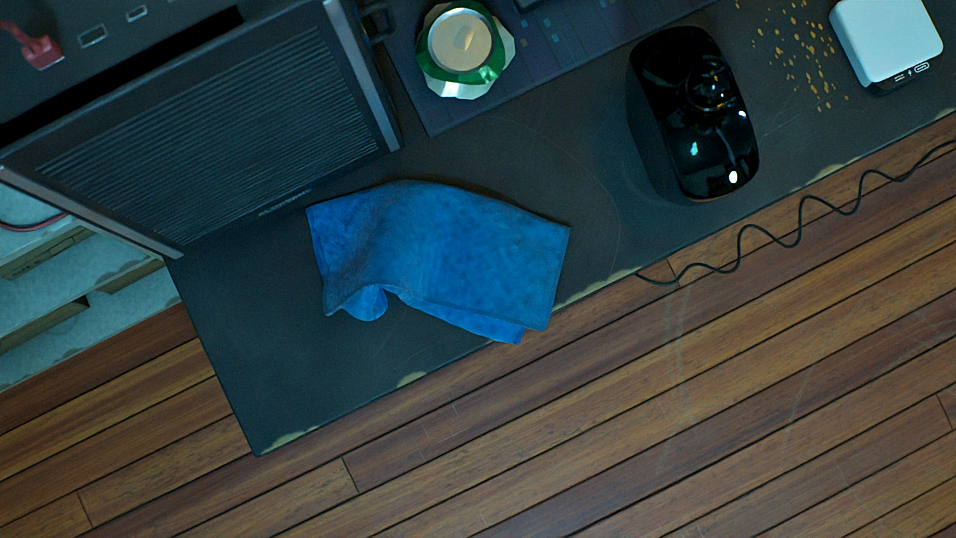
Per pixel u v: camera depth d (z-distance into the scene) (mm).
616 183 1150
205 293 1141
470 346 1137
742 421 1876
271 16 694
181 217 994
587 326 1889
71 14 694
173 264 1144
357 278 1091
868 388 1880
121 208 894
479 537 1861
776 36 1162
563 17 1161
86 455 1872
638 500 1869
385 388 1134
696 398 1879
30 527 1862
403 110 1156
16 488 1867
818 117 1155
